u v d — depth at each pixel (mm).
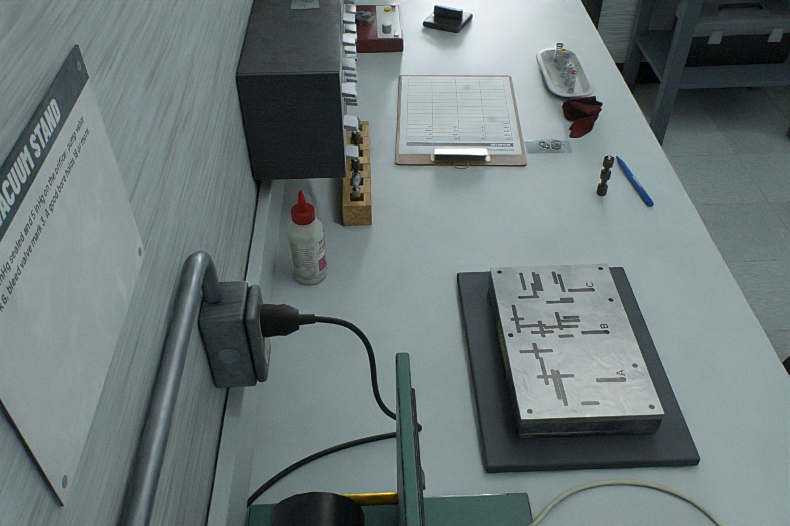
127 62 523
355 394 913
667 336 981
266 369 753
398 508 729
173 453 603
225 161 855
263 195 1066
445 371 939
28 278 356
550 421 827
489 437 849
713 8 2801
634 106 1415
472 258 1098
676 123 3050
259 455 850
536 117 1389
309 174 1039
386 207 1190
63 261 395
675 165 2829
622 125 1366
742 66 2839
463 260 1095
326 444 860
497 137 1333
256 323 704
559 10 1737
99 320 443
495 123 1368
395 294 1042
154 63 588
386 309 1021
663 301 1029
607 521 788
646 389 851
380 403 831
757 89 3239
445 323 1001
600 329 920
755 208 2631
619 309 946
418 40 1628
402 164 1275
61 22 414
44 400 368
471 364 931
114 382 475
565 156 1293
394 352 963
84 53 445
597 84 1479
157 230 579
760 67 2832
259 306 722
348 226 1155
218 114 826
